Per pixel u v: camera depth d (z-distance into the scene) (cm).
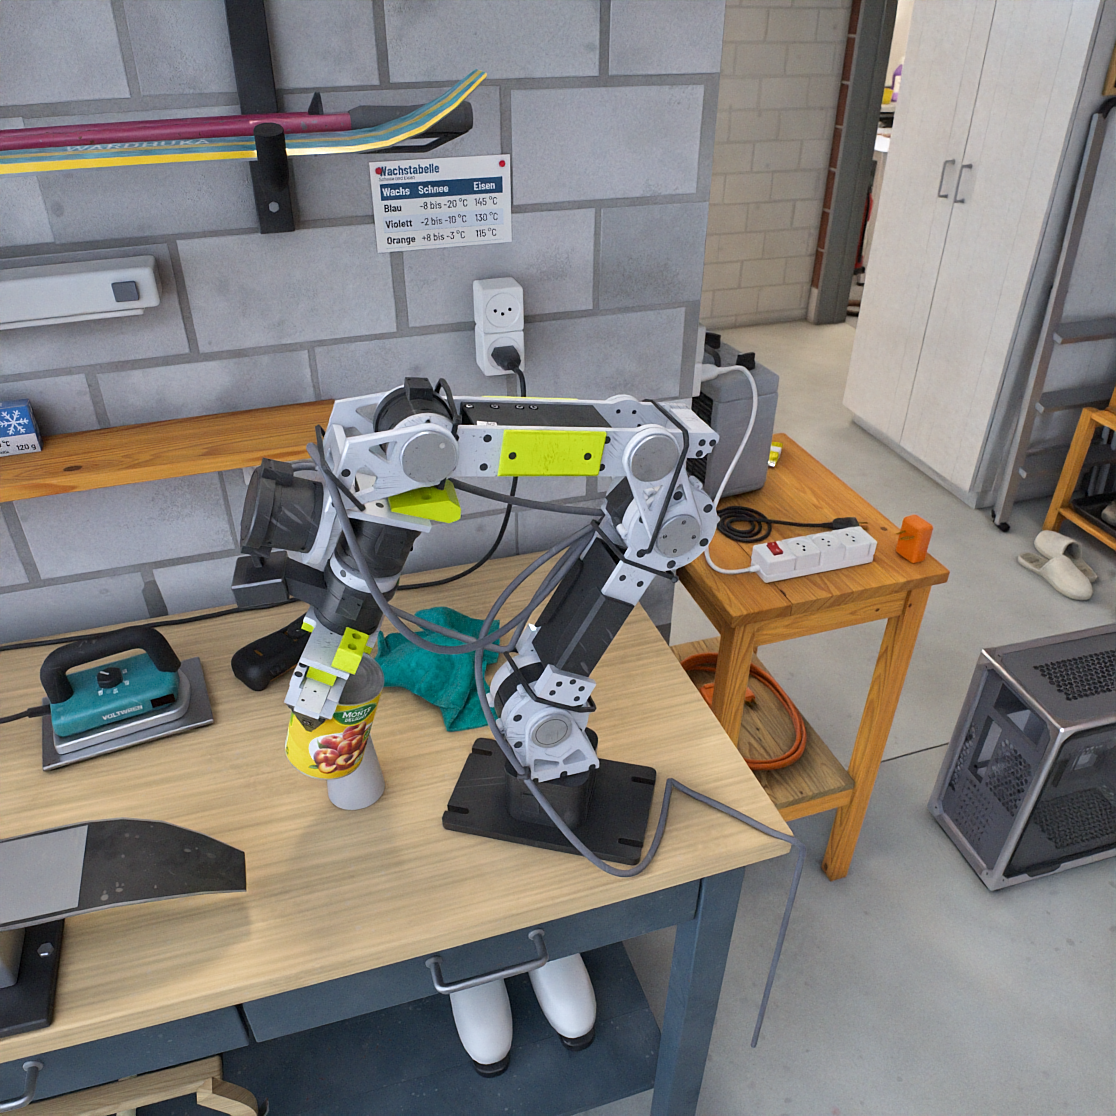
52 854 76.4
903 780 212.3
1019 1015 163.1
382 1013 141.9
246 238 103.8
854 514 159.3
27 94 89.6
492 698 88.5
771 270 467.7
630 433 71.4
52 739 102.3
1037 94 253.9
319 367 114.7
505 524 121.4
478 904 86.1
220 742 103.9
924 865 191.8
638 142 111.7
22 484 98.0
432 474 66.7
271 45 94.2
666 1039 122.4
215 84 94.5
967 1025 161.8
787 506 161.6
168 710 104.6
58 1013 76.1
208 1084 109.6
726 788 98.4
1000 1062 155.8
